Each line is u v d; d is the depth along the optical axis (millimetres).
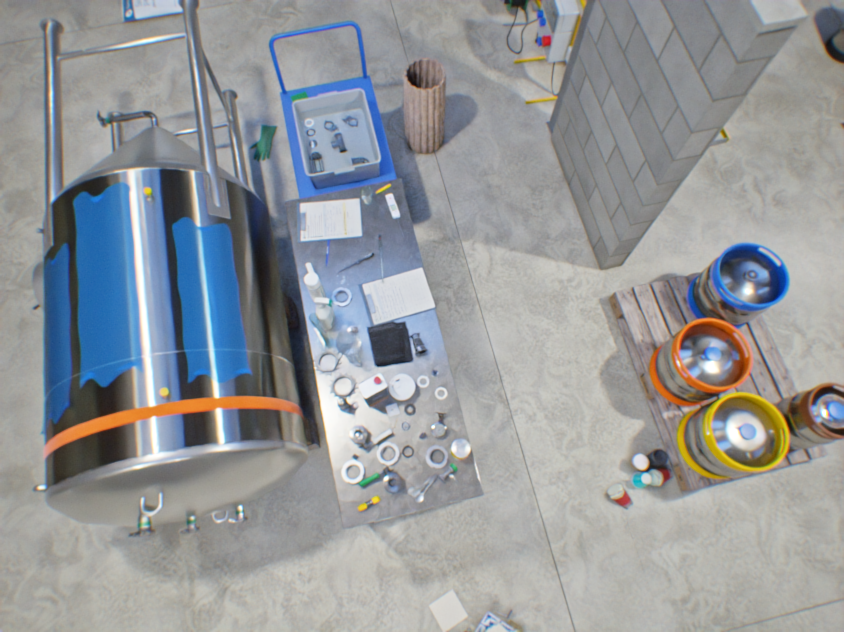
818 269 3846
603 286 3818
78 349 2415
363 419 2626
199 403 2344
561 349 3670
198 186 2763
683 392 3232
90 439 2269
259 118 4320
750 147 4187
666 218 3991
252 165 4175
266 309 2782
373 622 3142
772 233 3943
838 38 4363
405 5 4698
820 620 3124
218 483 2389
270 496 3376
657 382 3392
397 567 3236
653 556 3243
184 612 3168
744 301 3249
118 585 3218
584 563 3234
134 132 4286
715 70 2311
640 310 3757
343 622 3143
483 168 4147
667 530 3290
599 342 3684
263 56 4527
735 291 3260
